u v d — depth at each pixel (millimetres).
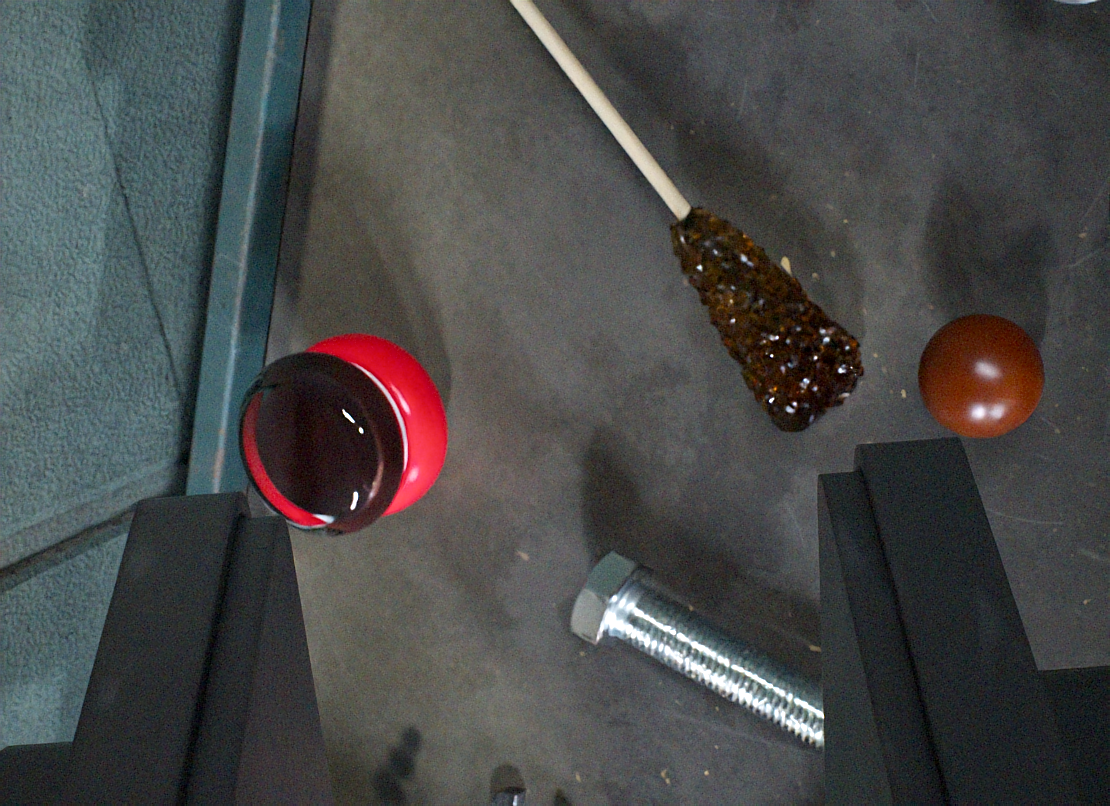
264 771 106
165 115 695
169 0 677
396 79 607
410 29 600
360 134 619
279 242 648
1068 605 543
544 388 609
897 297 544
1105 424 524
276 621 113
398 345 632
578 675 631
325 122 624
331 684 684
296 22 615
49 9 636
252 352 657
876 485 113
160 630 107
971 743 95
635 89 568
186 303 741
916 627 102
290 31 614
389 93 609
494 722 652
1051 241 519
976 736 95
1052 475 535
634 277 584
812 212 550
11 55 630
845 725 113
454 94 598
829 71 537
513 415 617
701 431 586
